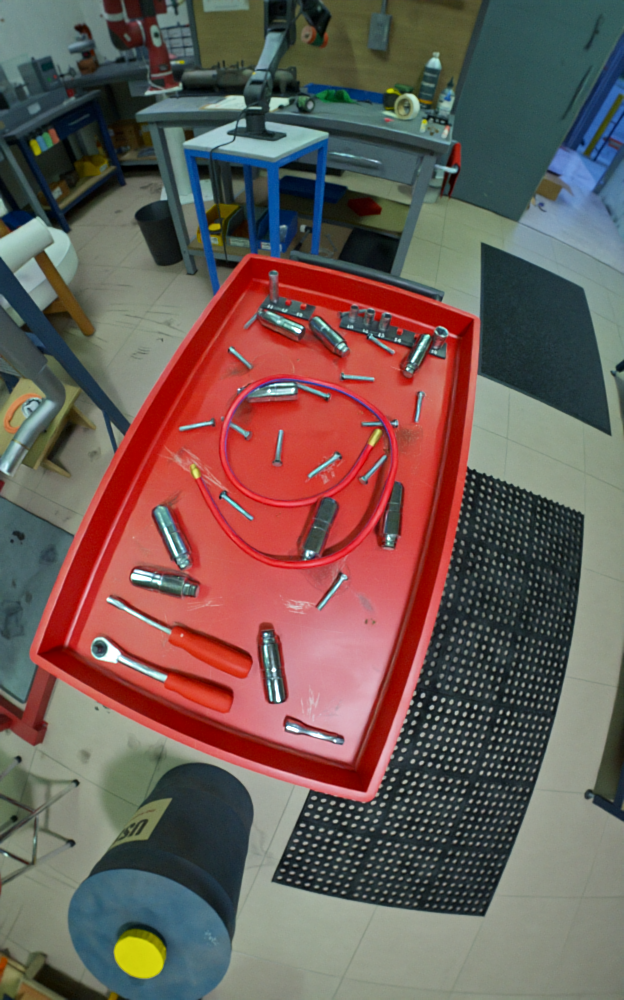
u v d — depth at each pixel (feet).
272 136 2.350
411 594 1.366
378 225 5.355
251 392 1.561
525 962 2.108
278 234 3.030
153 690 1.215
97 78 4.643
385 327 1.767
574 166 9.876
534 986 1.957
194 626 1.310
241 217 5.017
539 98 4.151
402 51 2.498
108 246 6.115
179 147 5.591
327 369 1.725
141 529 1.436
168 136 5.303
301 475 1.530
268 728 1.182
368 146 2.852
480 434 4.625
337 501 1.408
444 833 2.850
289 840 2.863
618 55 6.777
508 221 6.958
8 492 4.205
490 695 3.435
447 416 1.652
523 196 6.260
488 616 3.753
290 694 1.230
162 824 2.008
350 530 1.453
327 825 2.930
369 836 2.873
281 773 0.980
